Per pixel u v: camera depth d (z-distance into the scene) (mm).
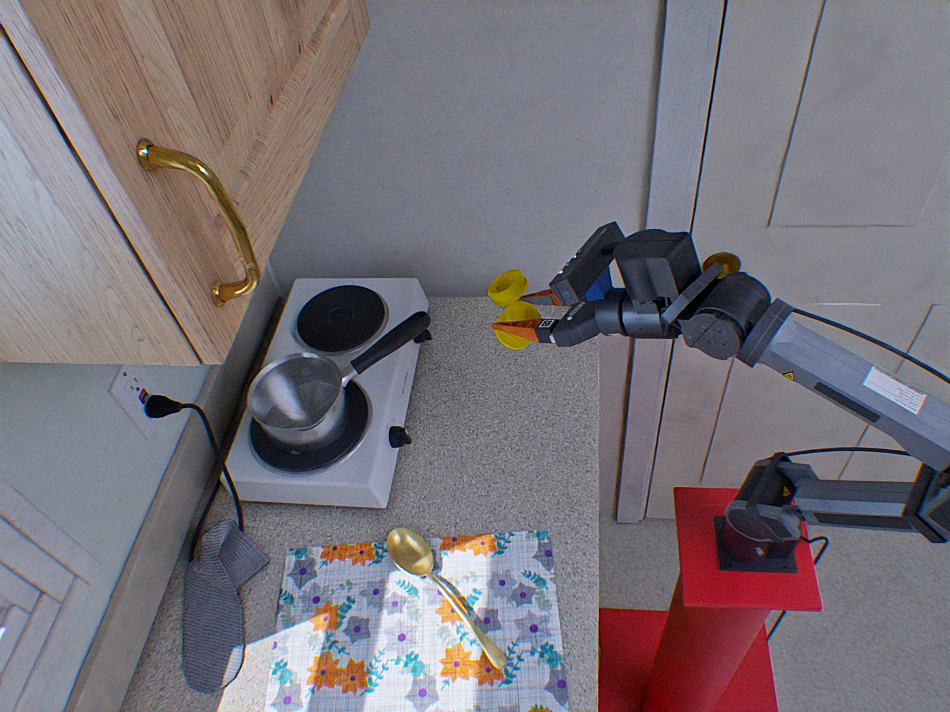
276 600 979
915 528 689
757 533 859
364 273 1358
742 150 1067
